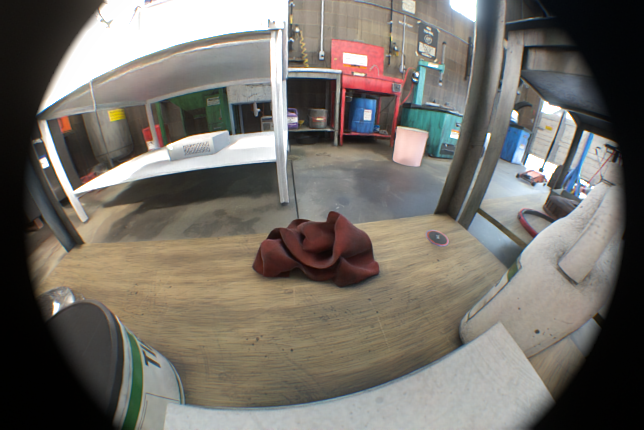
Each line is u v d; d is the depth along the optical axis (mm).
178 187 1060
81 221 629
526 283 101
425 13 1652
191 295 231
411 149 1444
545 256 89
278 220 759
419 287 262
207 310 215
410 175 1309
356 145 2191
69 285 158
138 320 169
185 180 1170
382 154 1845
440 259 314
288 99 2195
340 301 247
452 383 63
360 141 2472
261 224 730
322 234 312
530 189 1338
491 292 149
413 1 1536
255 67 961
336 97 1772
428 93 2437
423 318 214
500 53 202
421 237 374
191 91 1252
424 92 2421
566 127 1791
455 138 1794
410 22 1746
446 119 1641
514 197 558
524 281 104
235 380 142
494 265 285
